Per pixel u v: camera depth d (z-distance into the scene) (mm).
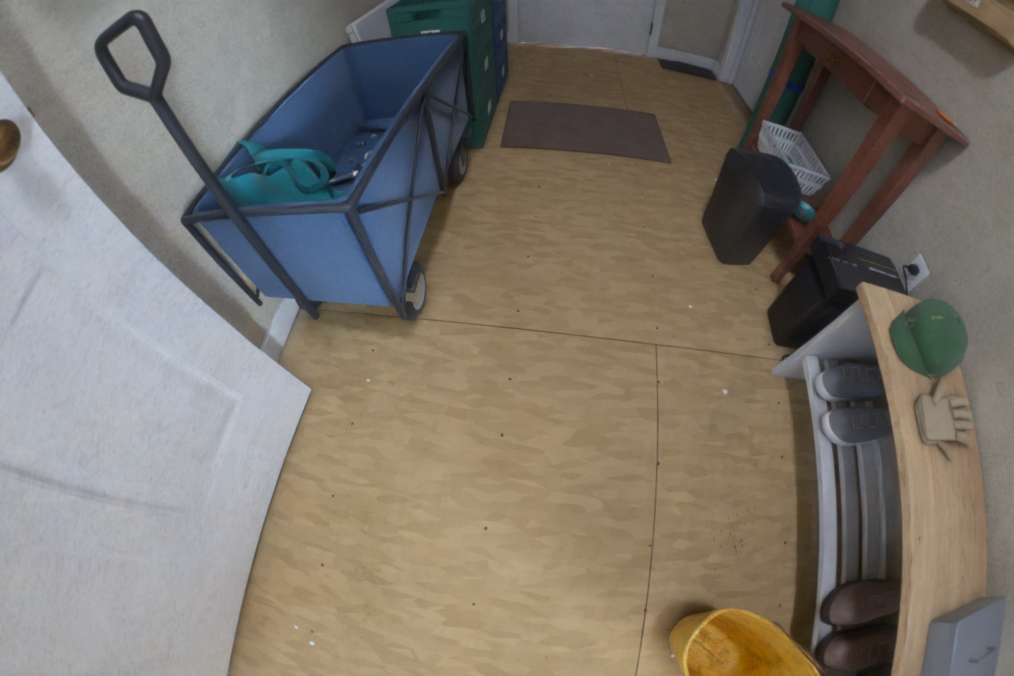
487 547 812
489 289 1133
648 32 1848
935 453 405
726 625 620
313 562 790
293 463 908
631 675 647
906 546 357
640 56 2002
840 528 742
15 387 217
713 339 1031
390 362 1036
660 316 1072
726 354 1007
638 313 1078
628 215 1262
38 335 252
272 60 734
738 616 535
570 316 1081
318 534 824
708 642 658
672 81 1819
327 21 887
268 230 632
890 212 725
